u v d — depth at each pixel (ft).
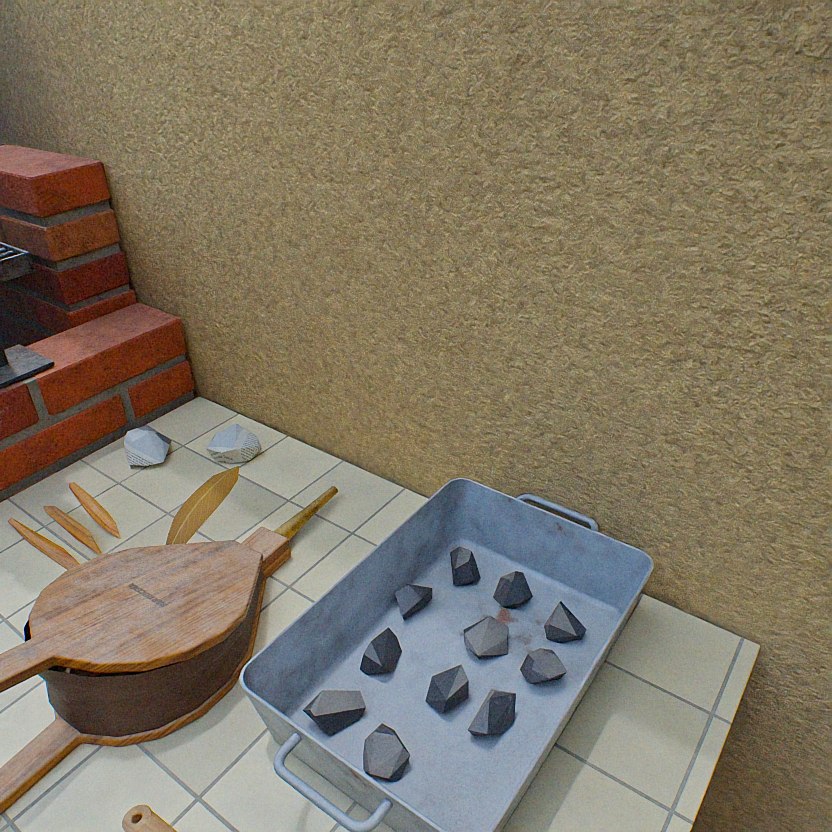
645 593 2.449
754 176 1.643
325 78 2.262
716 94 1.610
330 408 3.049
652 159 1.768
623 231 1.903
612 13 1.663
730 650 2.211
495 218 2.126
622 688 2.100
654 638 2.261
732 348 1.868
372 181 2.343
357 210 2.441
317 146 2.416
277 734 1.875
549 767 1.888
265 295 2.963
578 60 1.763
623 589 2.302
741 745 2.501
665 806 1.786
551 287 2.119
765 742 2.425
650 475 2.213
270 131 2.516
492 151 2.028
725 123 1.628
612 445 2.248
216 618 2.045
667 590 2.383
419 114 2.116
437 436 2.722
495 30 1.855
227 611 2.086
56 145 3.425
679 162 1.732
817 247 1.630
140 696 1.874
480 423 2.554
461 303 2.354
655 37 1.632
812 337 1.730
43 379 2.907
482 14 1.856
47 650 1.797
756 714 2.392
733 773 2.590
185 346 3.481
